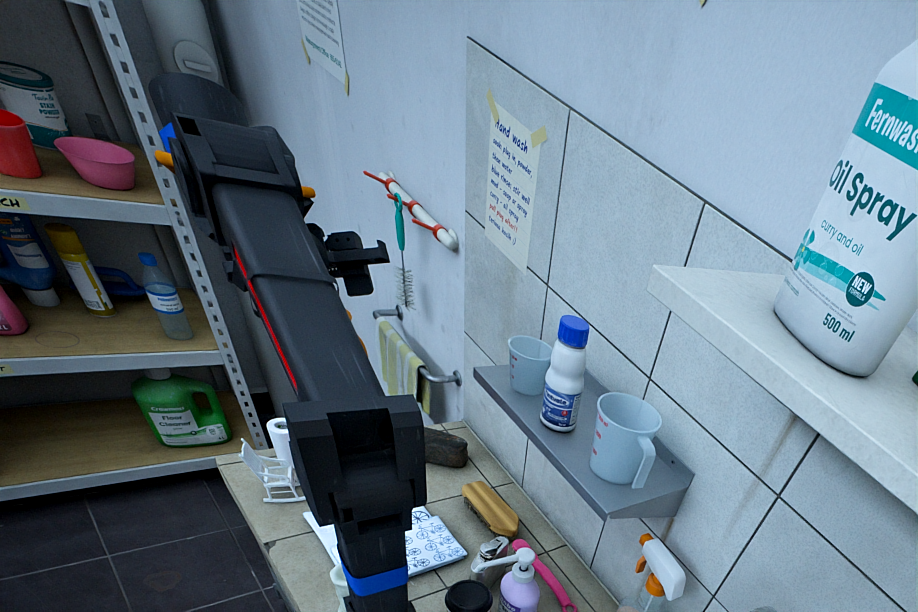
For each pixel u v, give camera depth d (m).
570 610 0.874
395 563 0.494
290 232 0.363
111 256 1.464
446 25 0.686
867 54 0.377
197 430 1.636
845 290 0.266
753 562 0.644
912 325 0.423
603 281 0.646
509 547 0.917
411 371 1.042
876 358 0.285
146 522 1.585
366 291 0.550
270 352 1.776
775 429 0.547
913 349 0.382
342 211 1.158
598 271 0.646
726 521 0.650
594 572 0.941
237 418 1.804
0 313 1.223
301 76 1.050
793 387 0.266
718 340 0.288
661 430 0.673
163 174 1.159
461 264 0.884
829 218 0.269
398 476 0.399
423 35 0.728
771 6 0.409
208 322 1.531
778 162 0.450
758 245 0.484
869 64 0.379
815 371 0.279
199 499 1.696
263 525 0.779
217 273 1.640
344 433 0.364
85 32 1.176
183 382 1.551
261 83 1.214
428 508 0.911
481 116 0.694
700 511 0.678
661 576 0.671
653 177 0.538
